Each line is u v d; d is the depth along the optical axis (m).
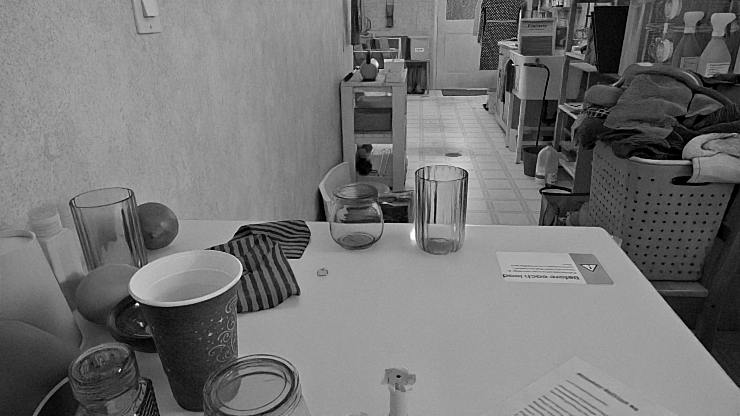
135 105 0.763
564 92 3.704
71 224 0.626
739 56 1.656
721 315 1.945
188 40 0.935
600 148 1.590
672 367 0.423
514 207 3.228
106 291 0.475
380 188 2.819
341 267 0.600
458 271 0.585
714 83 1.520
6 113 0.524
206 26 1.012
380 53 5.599
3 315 0.404
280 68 1.558
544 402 0.388
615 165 1.470
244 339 0.472
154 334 0.359
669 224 1.382
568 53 3.531
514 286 0.551
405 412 0.317
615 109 1.389
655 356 0.437
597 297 0.527
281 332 0.481
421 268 0.594
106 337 0.479
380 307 0.518
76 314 0.517
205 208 1.022
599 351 0.445
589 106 1.477
